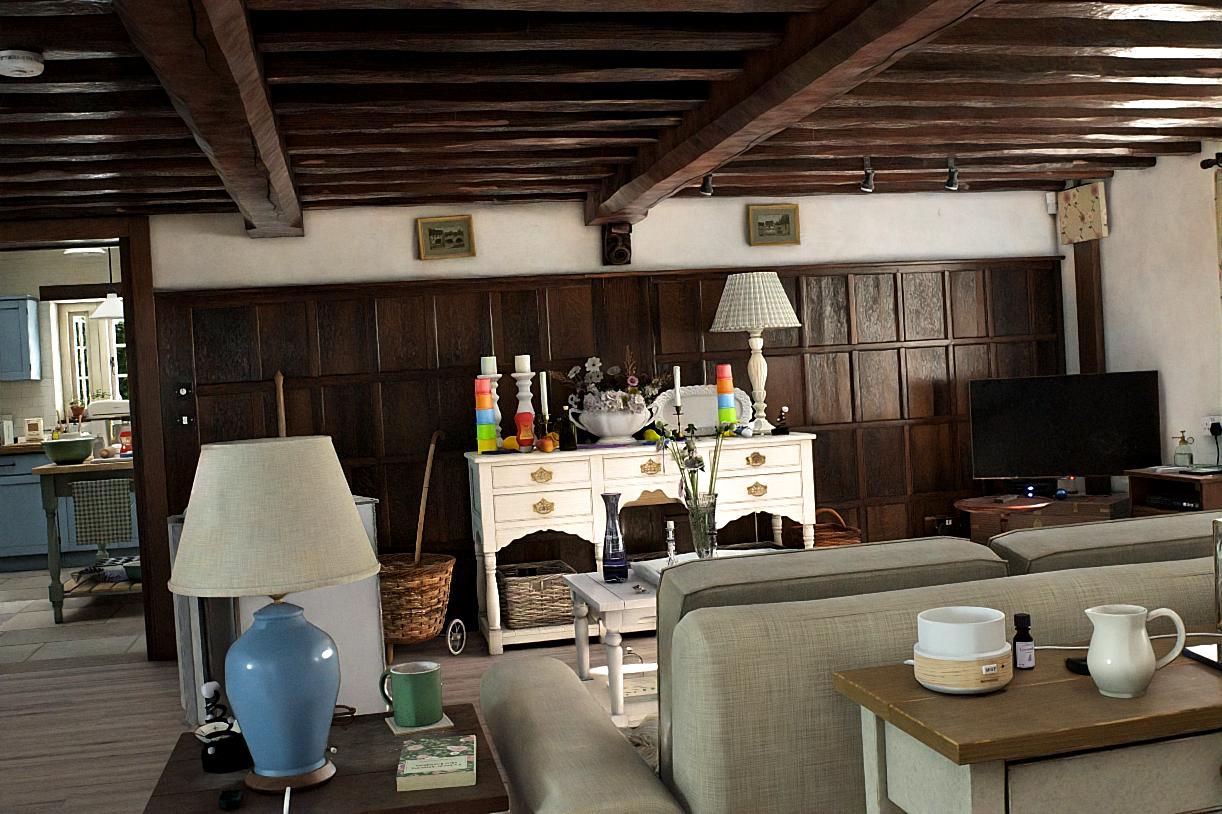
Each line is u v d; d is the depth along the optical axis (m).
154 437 5.521
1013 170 5.652
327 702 1.752
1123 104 4.227
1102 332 6.214
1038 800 1.326
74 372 9.672
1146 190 5.803
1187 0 3.052
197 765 1.877
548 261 5.935
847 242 6.256
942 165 5.483
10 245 5.485
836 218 6.242
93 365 9.660
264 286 5.658
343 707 2.047
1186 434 5.631
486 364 5.645
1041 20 3.345
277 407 5.583
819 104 3.428
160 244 5.558
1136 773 1.351
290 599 3.440
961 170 5.573
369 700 3.560
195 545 1.674
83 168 4.417
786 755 1.635
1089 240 6.208
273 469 1.679
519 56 3.384
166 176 4.798
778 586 1.771
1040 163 5.587
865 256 6.277
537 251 5.923
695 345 6.074
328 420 5.708
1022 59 3.712
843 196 6.248
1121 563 1.892
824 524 6.129
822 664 1.643
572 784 1.704
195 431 5.573
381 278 5.769
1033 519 5.753
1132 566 1.806
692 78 3.566
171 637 5.547
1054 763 1.329
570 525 5.387
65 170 4.403
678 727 1.683
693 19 3.120
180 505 5.563
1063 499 5.738
